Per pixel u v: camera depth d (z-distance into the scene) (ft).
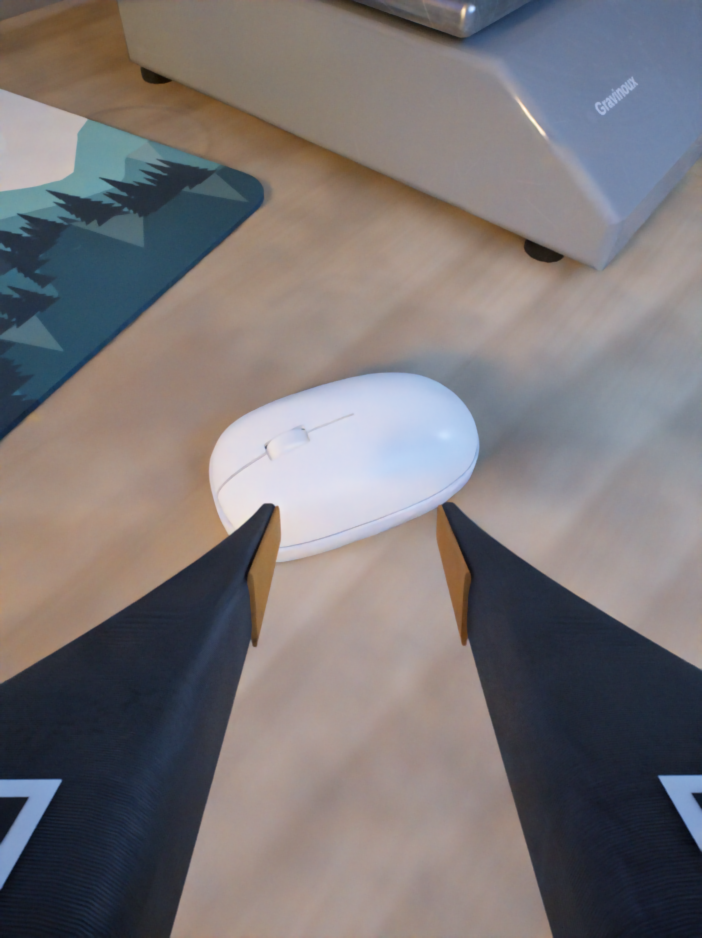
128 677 0.276
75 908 0.179
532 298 1.019
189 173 1.158
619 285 1.049
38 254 1.002
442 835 0.572
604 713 0.250
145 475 0.783
